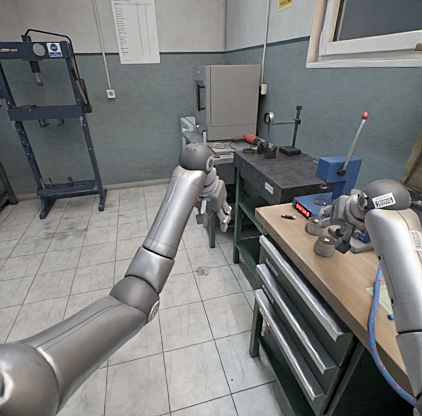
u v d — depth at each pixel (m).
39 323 1.623
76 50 2.615
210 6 2.713
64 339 0.297
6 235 2.508
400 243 0.369
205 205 0.600
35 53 2.222
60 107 2.473
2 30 2.410
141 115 3.058
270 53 2.033
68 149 3.041
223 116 2.180
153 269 0.477
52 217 2.796
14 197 3.074
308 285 0.725
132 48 2.719
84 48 2.623
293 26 1.712
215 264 2.071
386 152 1.191
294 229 0.850
